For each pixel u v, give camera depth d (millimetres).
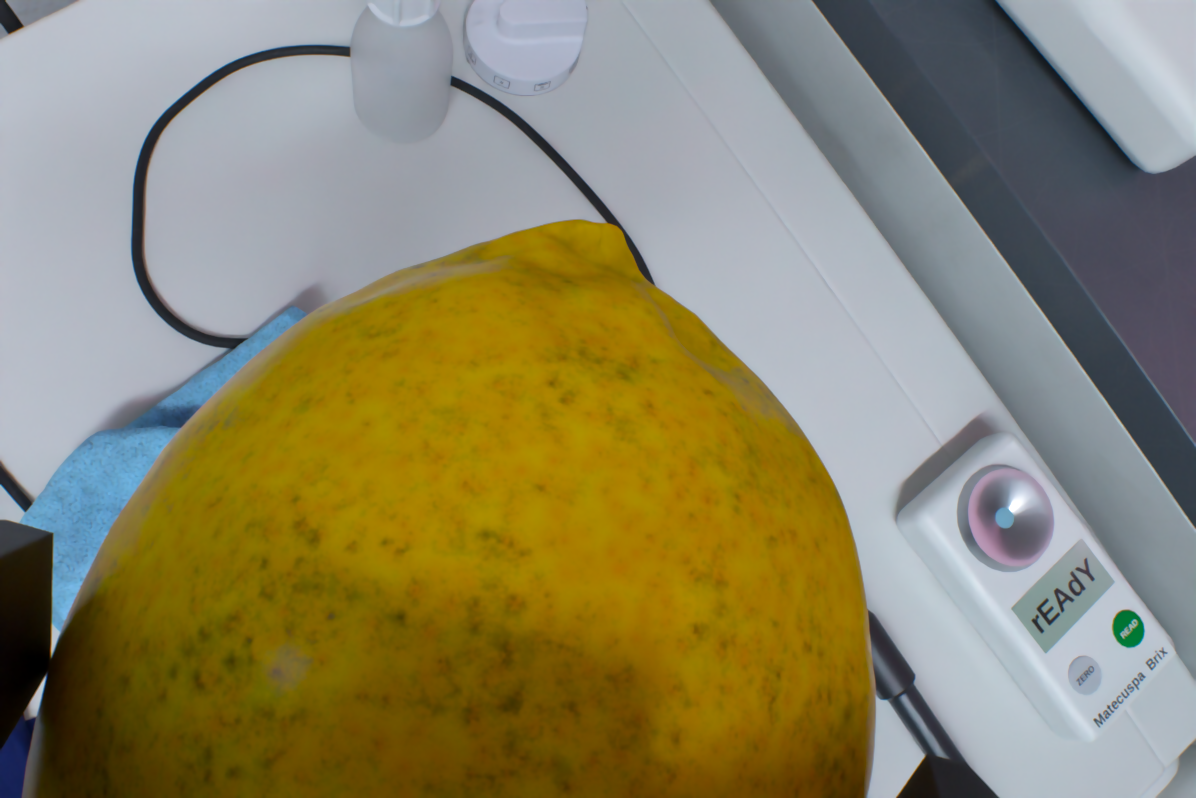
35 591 81
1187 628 458
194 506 77
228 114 405
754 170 443
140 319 380
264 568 70
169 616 72
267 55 410
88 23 403
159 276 385
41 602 83
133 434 339
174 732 69
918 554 413
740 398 87
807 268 437
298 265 396
